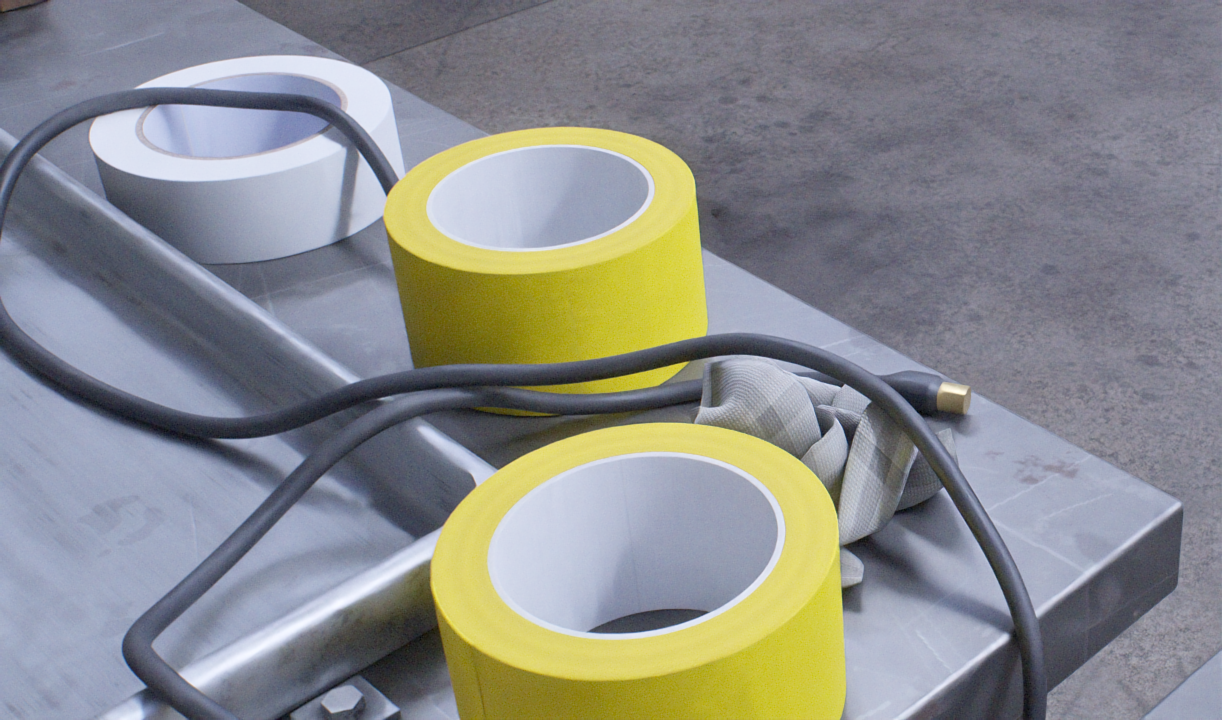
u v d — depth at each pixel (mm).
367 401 598
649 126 2796
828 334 698
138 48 890
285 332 633
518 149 689
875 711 532
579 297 626
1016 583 561
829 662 507
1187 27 3182
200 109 778
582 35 3068
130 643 497
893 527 602
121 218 694
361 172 743
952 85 2954
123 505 592
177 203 710
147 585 560
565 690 457
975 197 2643
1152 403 2223
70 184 714
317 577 566
